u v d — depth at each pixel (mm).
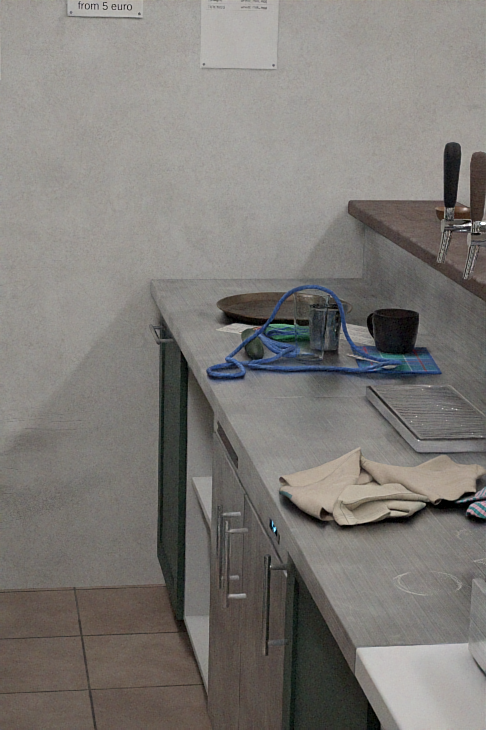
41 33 4226
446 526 2430
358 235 4488
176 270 4431
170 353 4234
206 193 4394
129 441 4524
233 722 3158
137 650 4173
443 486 2577
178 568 4078
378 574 2225
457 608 2109
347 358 3515
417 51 4393
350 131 4416
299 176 4423
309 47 4345
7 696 3887
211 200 4400
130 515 4575
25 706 3836
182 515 4046
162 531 4488
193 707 3852
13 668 4046
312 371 3388
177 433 4031
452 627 2046
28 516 4529
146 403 4506
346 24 4346
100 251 4385
